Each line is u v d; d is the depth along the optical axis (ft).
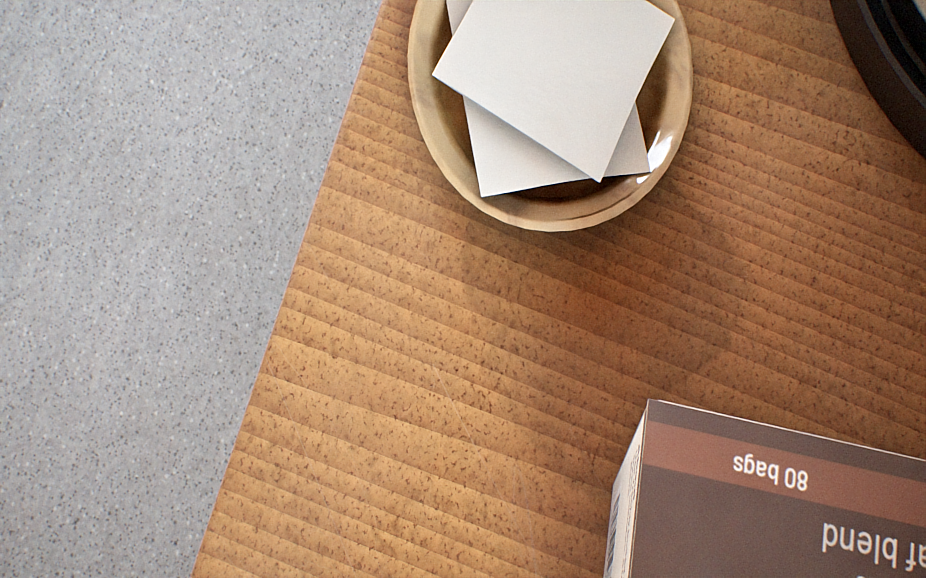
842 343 1.655
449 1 1.710
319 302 1.642
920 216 1.701
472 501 1.588
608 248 1.674
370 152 1.694
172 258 4.797
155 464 4.609
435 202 1.680
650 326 1.651
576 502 1.592
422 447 1.602
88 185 4.853
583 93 1.654
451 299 1.649
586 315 1.651
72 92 4.941
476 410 1.615
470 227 1.674
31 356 4.687
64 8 5.025
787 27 1.761
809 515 1.362
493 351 1.635
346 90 4.986
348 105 1.711
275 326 1.634
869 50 1.700
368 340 1.632
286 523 1.573
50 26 5.004
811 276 1.675
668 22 1.700
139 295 4.757
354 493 1.585
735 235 1.685
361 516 1.578
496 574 1.567
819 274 1.676
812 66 1.748
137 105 4.939
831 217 1.696
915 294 1.675
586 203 1.644
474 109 1.660
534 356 1.635
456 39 1.675
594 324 1.648
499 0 1.690
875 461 1.379
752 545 1.352
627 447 1.611
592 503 1.593
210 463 4.617
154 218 4.832
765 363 1.645
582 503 1.592
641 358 1.640
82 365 4.686
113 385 4.672
